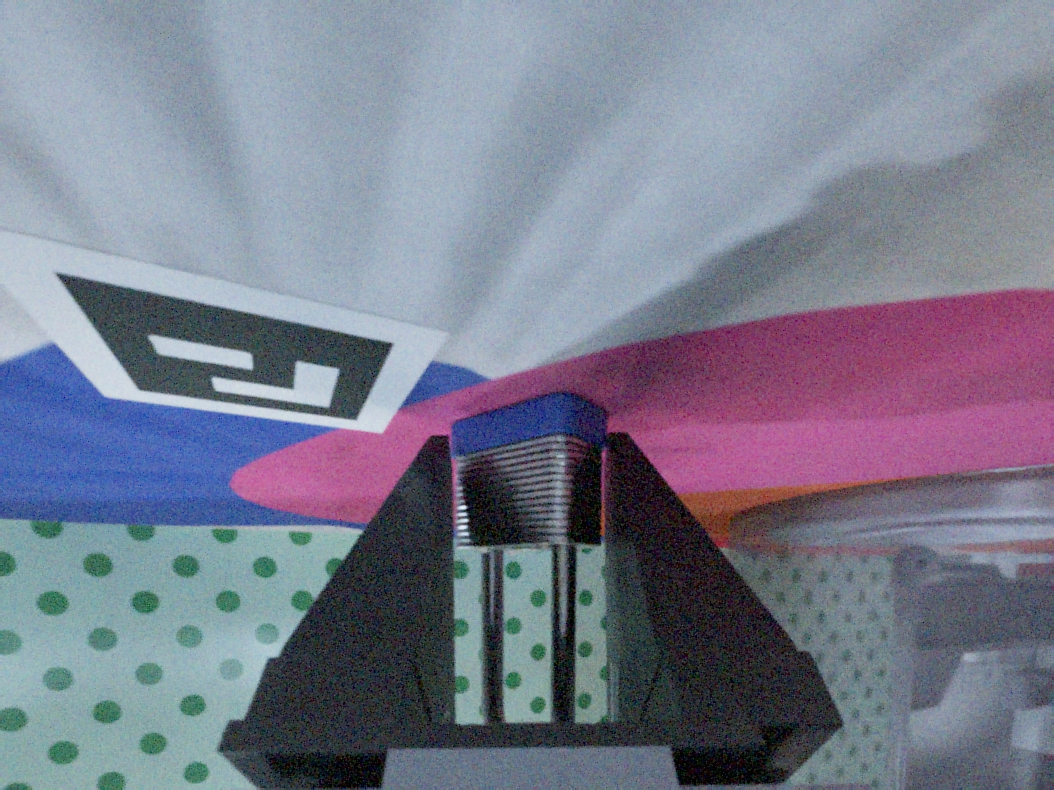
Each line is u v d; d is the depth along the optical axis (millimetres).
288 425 145
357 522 372
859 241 67
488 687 150
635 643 105
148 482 227
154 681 403
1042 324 88
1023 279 75
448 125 50
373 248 69
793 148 53
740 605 95
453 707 136
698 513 323
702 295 80
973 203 60
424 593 98
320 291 79
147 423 144
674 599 96
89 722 389
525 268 73
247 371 108
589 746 70
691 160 54
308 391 119
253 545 423
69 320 87
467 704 507
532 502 126
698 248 69
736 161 55
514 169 56
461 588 496
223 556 415
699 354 100
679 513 112
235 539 418
